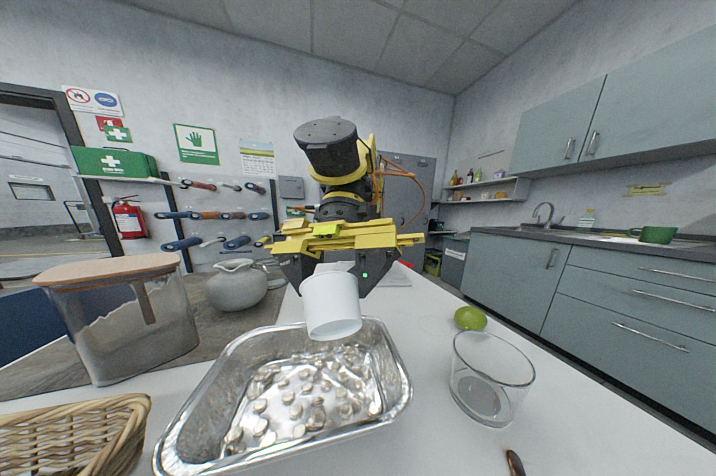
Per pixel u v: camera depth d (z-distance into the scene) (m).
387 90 1.985
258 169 1.810
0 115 3.699
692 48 0.704
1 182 3.630
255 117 1.693
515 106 1.605
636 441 0.182
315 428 0.184
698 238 0.861
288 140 1.824
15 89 1.240
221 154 1.689
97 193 1.497
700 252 0.580
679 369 0.633
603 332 0.798
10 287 1.634
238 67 1.565
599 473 0.158
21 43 1.205
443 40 1.508
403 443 0.176
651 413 0.709
